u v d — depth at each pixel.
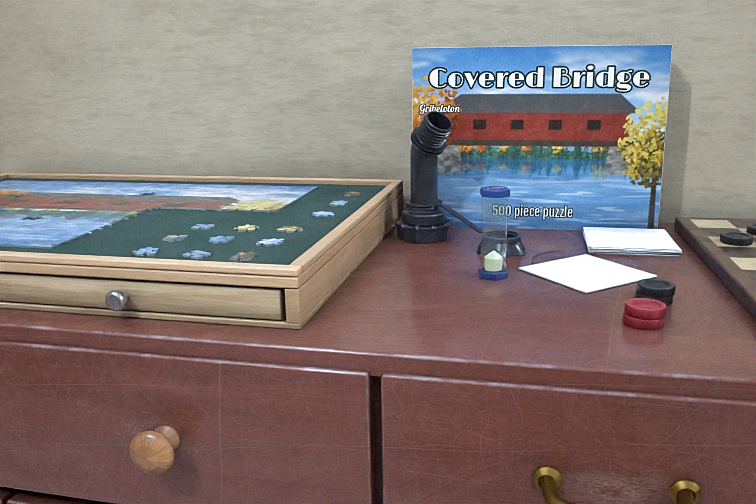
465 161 0.913
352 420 0.563
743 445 0.499
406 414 0.551
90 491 0.642
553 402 0.522
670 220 0.955
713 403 0.496
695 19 0.886
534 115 0.883
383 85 0.994
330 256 0.670
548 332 0.581
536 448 0.534
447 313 0.628
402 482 0.567
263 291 0.597
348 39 0.988
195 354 0.584
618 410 0.512
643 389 0.508
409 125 1.001
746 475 0.504
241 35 1.020
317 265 0.633
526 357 0.534
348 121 1.018
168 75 1.060
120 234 0.735
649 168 0.873
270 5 1.000
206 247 0.679
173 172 1.099
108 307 0.614
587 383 0.517
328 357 0.558
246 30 1.017
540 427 0.529
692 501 0.501
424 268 0.760
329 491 0.585
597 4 0.907
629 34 0.908
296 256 0.643
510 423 0.534
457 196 0.927
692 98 0.911
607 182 0.887
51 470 0.646
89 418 0.621
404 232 0.864
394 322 0.609
